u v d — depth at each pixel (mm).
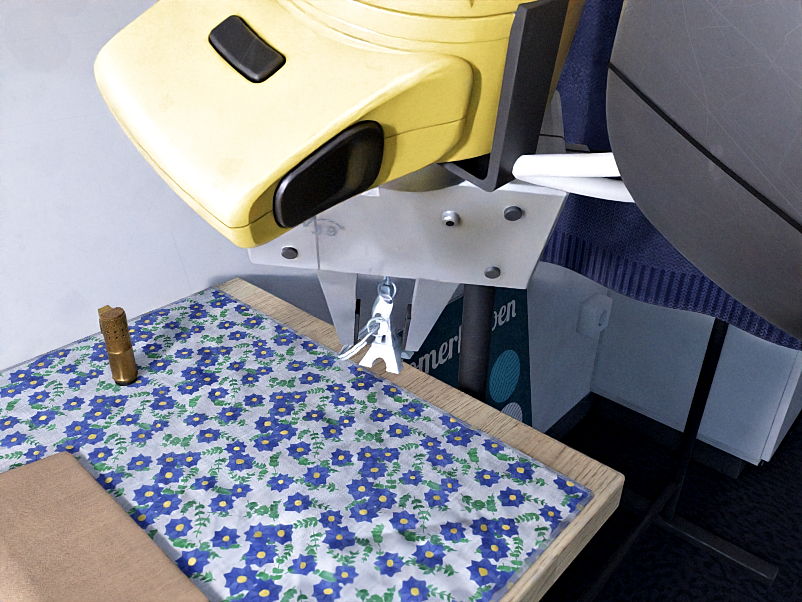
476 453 497
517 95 167
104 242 625
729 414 1517
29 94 536
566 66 736
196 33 166
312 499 455
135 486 463
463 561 413
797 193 66
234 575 401
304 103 155
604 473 482
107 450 494
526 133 180
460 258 255
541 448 504
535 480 474
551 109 242
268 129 154
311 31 161
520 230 239
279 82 158
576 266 819
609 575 1199
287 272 811
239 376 576
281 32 162
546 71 169
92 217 608
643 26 74
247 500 453
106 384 563
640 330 1592
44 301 601
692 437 1343
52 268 596
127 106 164
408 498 457
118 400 545
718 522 1476
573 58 729
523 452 500
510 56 160
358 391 561
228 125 155
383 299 343
